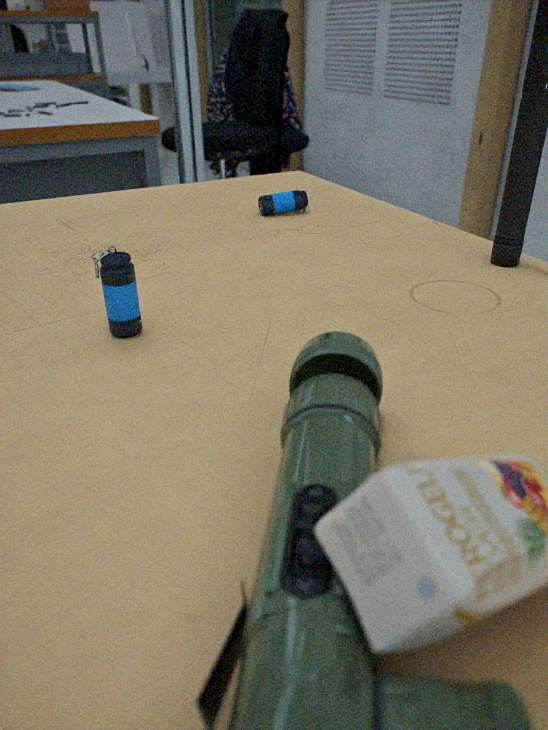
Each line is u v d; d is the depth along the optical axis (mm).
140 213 713
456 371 371
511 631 209
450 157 2627
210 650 203
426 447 303
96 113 1680
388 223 665
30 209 735
